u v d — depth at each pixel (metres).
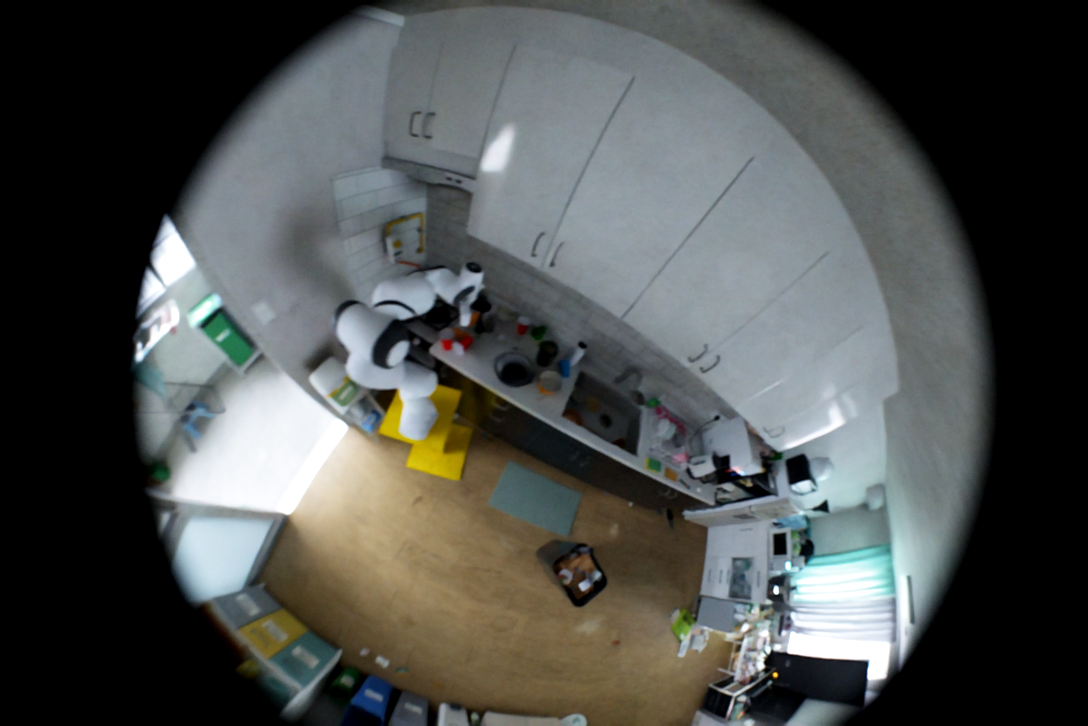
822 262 0.342
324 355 0.804
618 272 0.688
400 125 0.358
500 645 0.909
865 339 0.372
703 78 0.160
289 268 0.401
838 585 1.062
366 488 1.112
